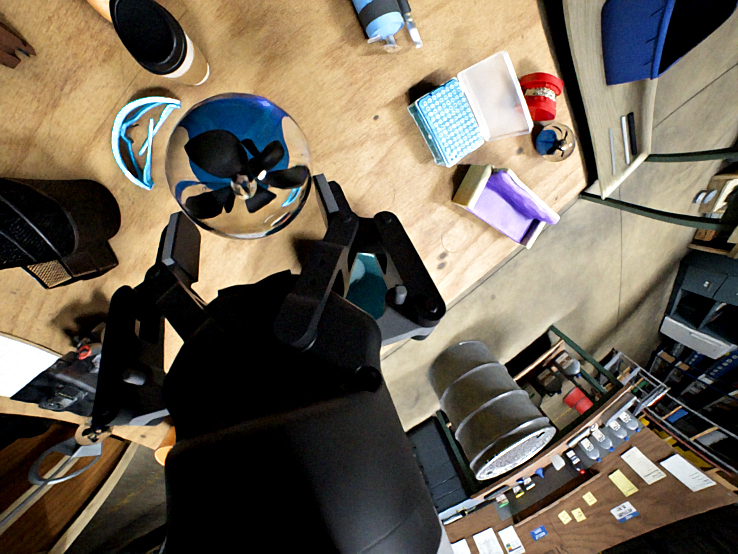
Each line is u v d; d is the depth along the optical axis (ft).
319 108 1.089
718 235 7.638
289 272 0.306
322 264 0.299
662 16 2.212
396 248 0.327
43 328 1.191
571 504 4.763
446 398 5.551
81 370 1.019
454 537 5.889
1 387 1.302
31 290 1.073
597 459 4.743
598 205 5.165
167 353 1.531
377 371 0.252
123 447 4.844
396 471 0.164
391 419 0.202
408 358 6.025
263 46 0.885
